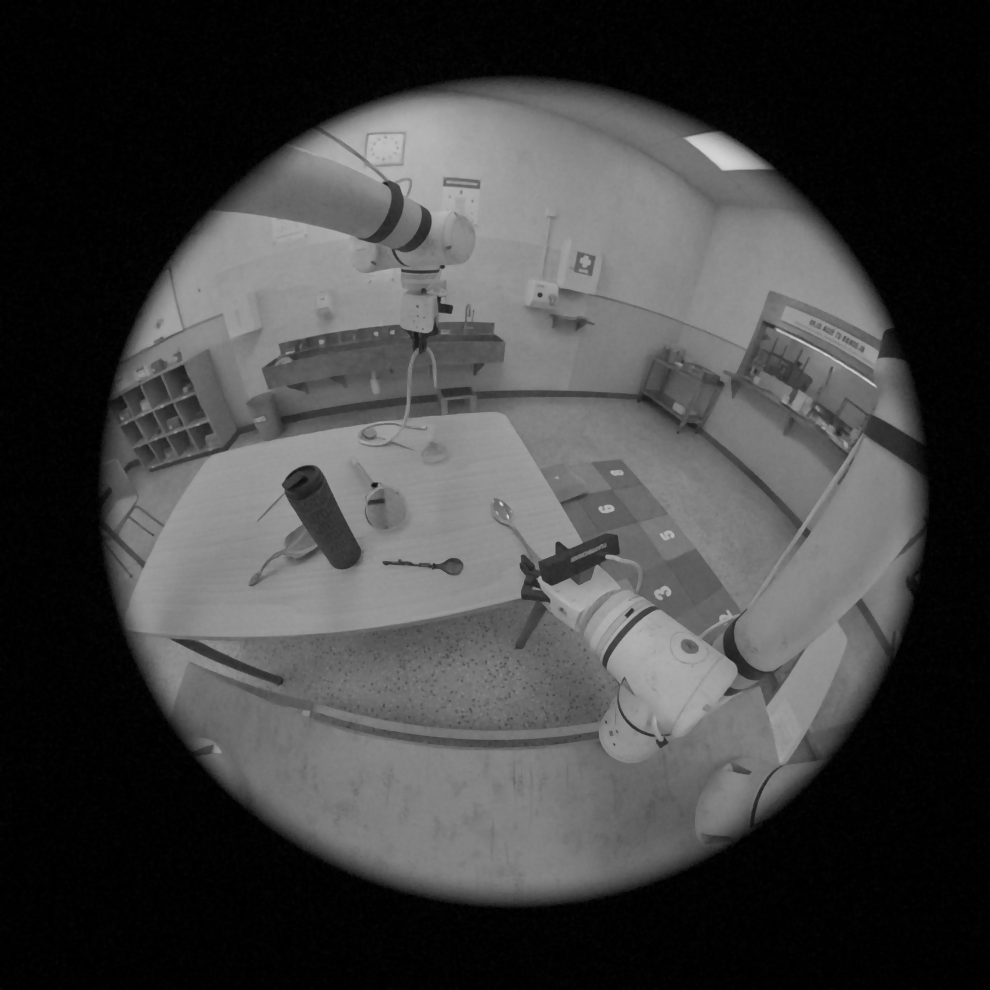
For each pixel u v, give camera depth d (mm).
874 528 90
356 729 652
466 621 1060
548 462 1966
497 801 231
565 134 978
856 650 798
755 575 1344
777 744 372
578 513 1600
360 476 630
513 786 250
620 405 3053
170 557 327
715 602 1190
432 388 2431
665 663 202
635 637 238
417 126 749
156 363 849
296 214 137
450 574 470
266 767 176
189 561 343
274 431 1822
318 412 2130
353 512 543
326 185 127
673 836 162
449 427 843
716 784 205
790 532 1708
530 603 1157
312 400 2038
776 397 1900
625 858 147
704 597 1214
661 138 814
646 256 1952
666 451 2364
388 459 692
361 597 407
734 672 167
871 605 938
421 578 456
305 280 1333
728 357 2233
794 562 174
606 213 1584
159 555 315
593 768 273
